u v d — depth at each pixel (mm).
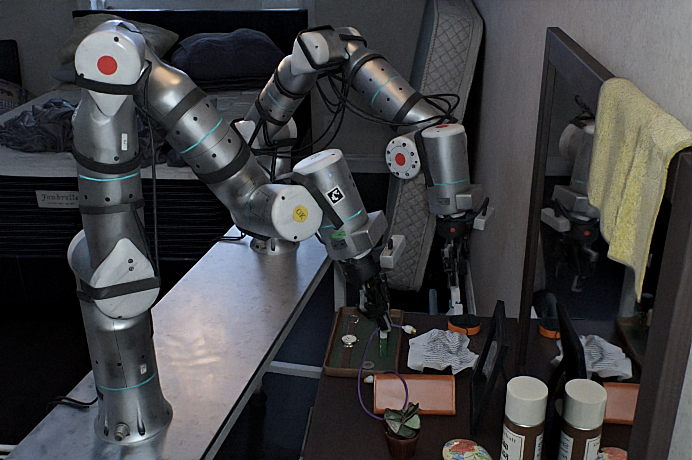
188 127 1245
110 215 1221
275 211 1236
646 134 704
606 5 1097
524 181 1860
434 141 1565
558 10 1470
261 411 2763
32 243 3227
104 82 1124
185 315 1902
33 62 5159
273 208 1238
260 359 1710
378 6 4780
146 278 1278
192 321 1874
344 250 1325
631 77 960
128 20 4818
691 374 733
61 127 3301
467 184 1606
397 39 4855
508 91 2228
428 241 3360
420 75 3377
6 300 3281
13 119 3630
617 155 782
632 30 962
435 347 1635
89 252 1261
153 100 1222
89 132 1166
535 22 1752
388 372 1497
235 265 2166
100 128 1164
